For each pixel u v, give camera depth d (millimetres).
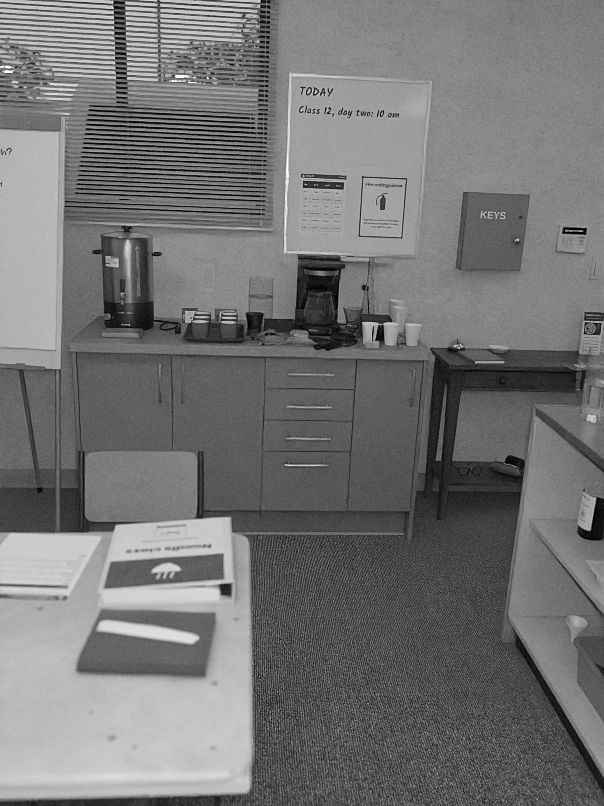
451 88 3351
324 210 3456
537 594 2565
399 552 3253
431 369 3745
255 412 3121
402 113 3356
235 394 3091
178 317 3569
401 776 2010
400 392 3144
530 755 2106
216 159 3346
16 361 3060
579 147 3472
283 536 3354
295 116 3325
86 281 3485
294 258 3526
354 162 3404
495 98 3378
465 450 3894
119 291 3136
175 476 2132
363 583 2985
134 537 1642
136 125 3262
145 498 2125
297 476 3224
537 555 2518
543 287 3661
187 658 1253
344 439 3189
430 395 3787
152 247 3193
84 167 3312
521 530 2484
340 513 3365
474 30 3285
